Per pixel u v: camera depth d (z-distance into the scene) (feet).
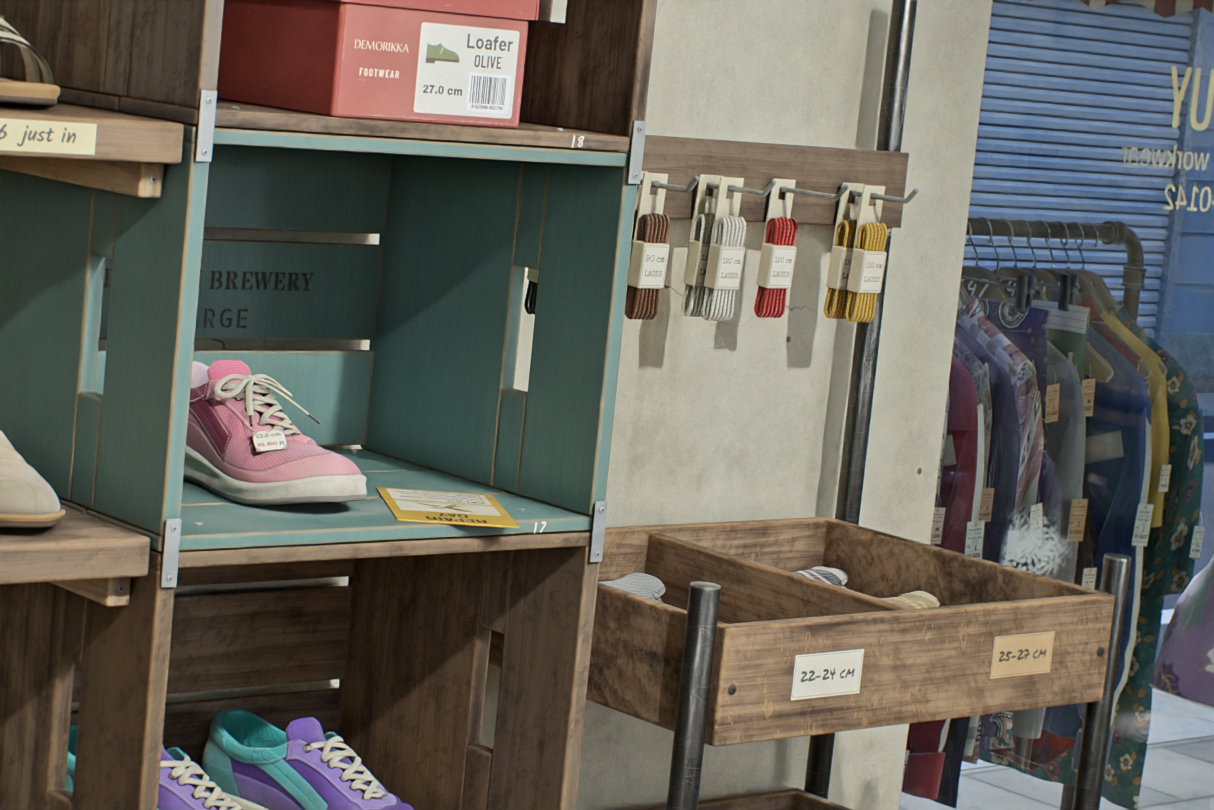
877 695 8.595
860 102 10.146
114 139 6.893
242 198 8.397
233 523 7.411
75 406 7.436
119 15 7.262
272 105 7.483
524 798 8.266
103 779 7.350
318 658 8.845
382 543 7.585
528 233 8.232
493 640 8.934
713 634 8.127
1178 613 10.908
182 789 7.851
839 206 9.831
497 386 8.342
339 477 7.595
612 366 7.999
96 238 7.353
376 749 8.800
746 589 9.281
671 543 9.549
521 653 8.270
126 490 7.252
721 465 9.995
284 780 8.235
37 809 7.603
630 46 7.893
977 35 10.477
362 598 8.847
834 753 10.605
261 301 8.498
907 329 10.489
